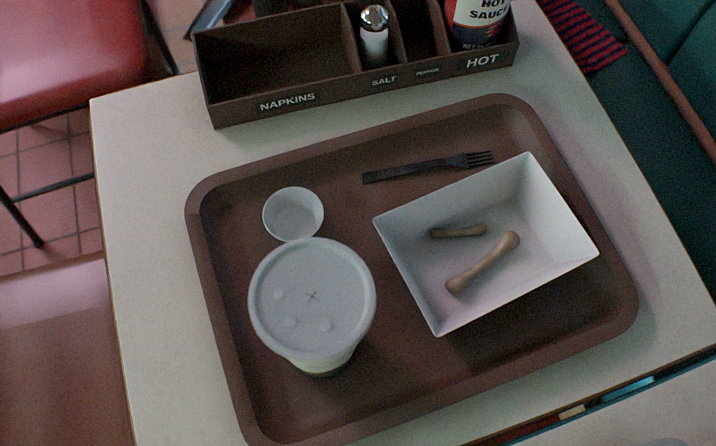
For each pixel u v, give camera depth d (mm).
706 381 547
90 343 813
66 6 1112
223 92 688
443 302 578
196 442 517
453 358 554
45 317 828
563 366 554
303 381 542
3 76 1032
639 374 551
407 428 527
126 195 629
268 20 660
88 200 1465
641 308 581
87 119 1578
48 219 1438
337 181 639
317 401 534
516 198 629
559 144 669
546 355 537
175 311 572
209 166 647
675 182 983
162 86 697
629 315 555
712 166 1014
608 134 677
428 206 586
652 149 1012
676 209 955
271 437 503
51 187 1246
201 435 520
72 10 1107
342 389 539
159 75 1649
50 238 1415
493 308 527
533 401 539
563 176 624
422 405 515
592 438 523
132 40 1078
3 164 1510
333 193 632
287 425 521
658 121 1047
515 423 530
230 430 523
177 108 683
